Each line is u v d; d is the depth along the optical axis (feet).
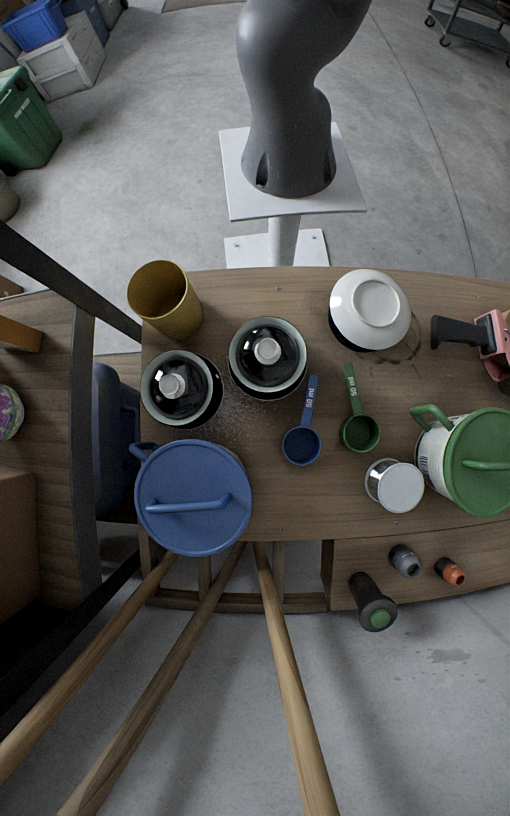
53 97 4.941
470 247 4.162
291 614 1.553
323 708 0.862
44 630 1.021
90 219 4.724
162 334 1.587
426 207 4.237
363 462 1.478
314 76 1.146
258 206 2.151
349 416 1.493
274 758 0.654
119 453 1.982
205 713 0.862
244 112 4.583
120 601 1.649
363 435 1.471
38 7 2.516
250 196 2.160
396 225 4.274
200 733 0.764
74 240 4.731
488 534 1.394
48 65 4.028
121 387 2.204
